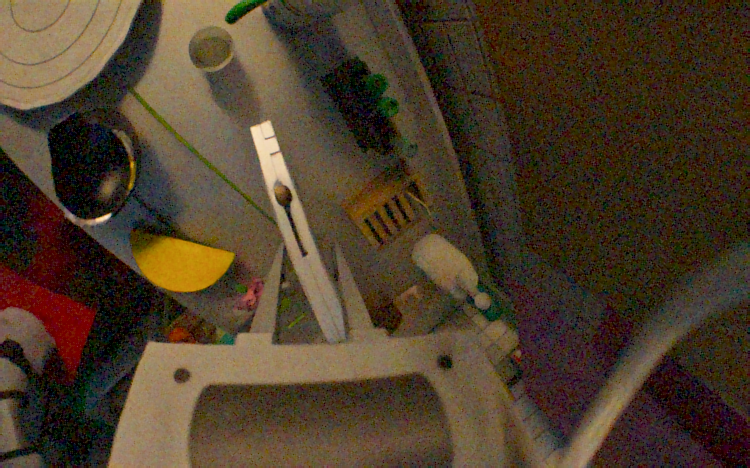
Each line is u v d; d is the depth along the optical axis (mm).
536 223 120
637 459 172
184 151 326
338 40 347
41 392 1015
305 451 60
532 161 97
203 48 278
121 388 754
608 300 104
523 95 79
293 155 401
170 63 267
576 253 107
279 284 162
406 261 618
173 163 326
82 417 804
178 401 77
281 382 92
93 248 961
